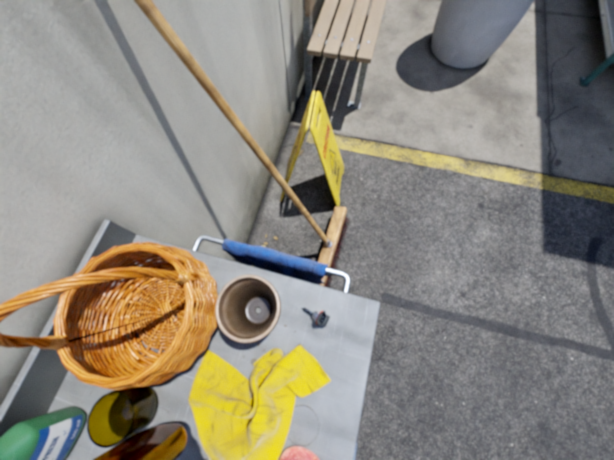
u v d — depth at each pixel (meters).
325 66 1.977
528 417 1.185
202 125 0.829
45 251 0.463
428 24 2.069
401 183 1.615
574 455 1.131
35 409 0.486
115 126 0.537
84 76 0.457
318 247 1.506
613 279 1.362
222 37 0.822
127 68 0.532
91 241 0.546
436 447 1.166
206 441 0.477
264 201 1.623
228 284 0.478
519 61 1.891
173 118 0.695
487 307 1.349
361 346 0.522
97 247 0.533
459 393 1.230
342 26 1.477
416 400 1.230
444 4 1.691
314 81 1.932
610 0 1.771
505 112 1.748
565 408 1.189
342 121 1.795
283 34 1.316
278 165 1.706
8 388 0.457
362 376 0.504
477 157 1.645
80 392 0.521
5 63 0.356
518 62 1.888
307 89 1.798
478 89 1.825
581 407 1.187
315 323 0.541
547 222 1.483
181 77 0.688
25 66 0.377
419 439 1.179
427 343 1.308
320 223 1.555
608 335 1.277
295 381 0.501
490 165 1.620
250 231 1.546
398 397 1.238
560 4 2.065
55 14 0.396
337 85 1.907
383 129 1.755
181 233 0.858
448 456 1.153
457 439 1.172
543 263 1.408
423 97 1.828
